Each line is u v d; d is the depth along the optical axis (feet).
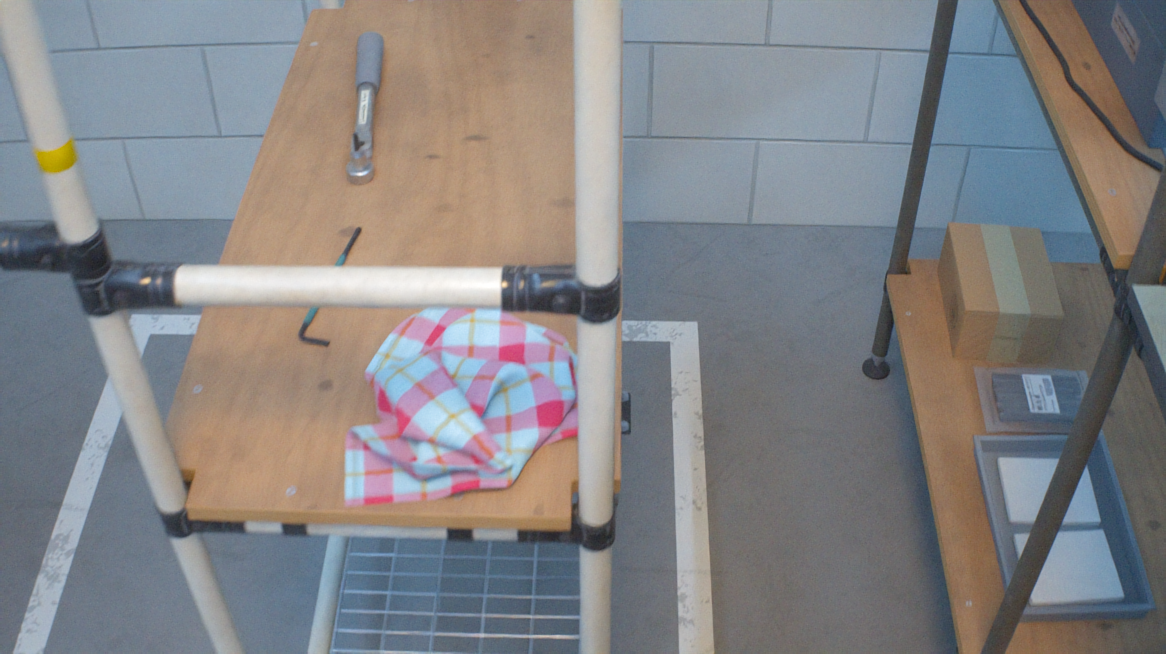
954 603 5.242
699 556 6.385
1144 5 3.885
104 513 6.518
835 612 6.142
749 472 6.781
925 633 6.046
